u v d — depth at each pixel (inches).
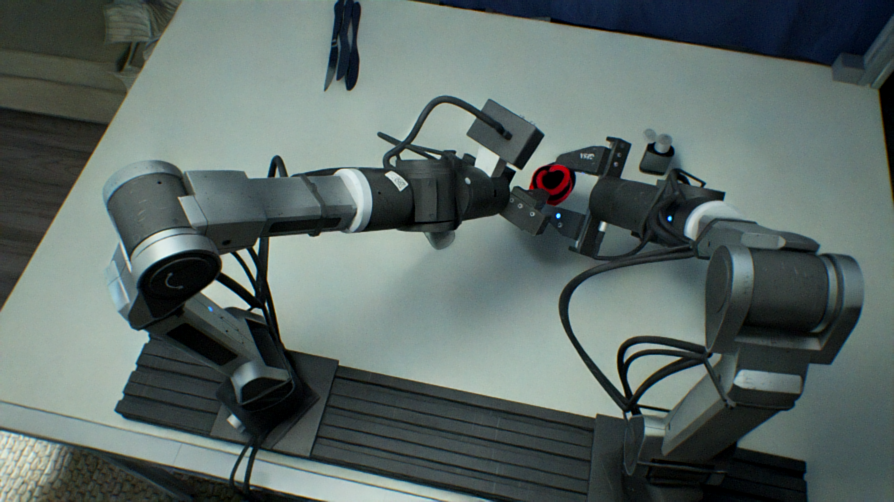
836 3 45.11
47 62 74.00
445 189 25.98
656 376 24.82
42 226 82.39
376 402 34.85
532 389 36.89
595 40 49.83
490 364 37.56
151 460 34.96
